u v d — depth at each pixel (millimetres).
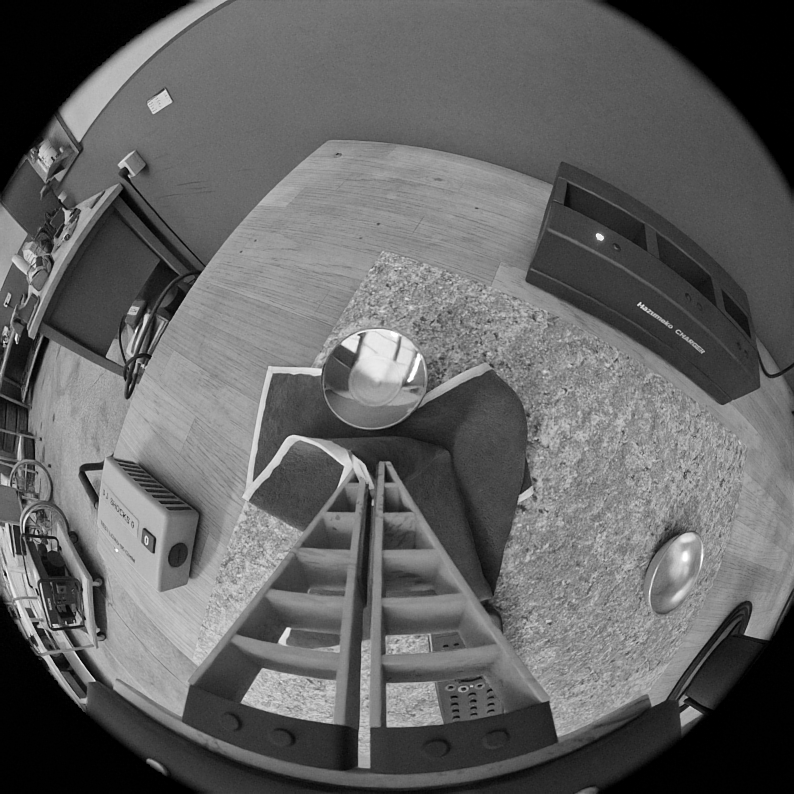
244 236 303
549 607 176
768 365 192
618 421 209
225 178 515
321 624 63
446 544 182
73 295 649
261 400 242
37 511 955
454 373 232
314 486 214
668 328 182
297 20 115
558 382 222
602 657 149
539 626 172
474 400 188
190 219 767
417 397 170
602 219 210
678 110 73
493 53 142
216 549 212
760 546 126
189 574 206
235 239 304
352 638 50
